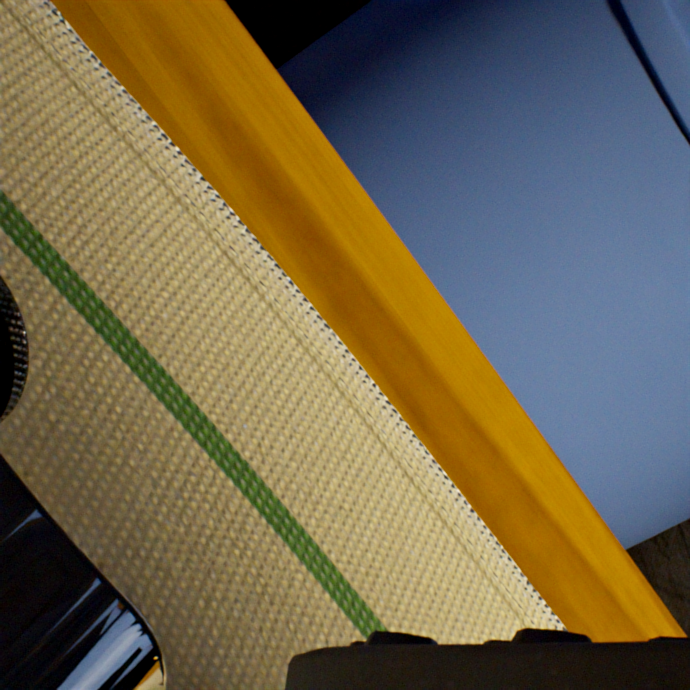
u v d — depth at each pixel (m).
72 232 0.238
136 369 0.234
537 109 1.000
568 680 0.050
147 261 0.248
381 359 0.297
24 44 0.251
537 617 0.288
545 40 1.003
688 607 2.432
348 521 0.257
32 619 0.156
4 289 0.179
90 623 0.161
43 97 0.248
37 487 0.207
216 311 0.256
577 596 0.312
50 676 0.153
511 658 0.053
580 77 0.984
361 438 0.271
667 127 0.957
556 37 0.998
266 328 0.265
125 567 0.212
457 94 1.038
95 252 0.240
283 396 0.259
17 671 0.150
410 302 0.317
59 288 0.230
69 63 0.258
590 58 0.981
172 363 0.241
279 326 0.268
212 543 0.229
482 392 0.322
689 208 0.963
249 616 0.227
